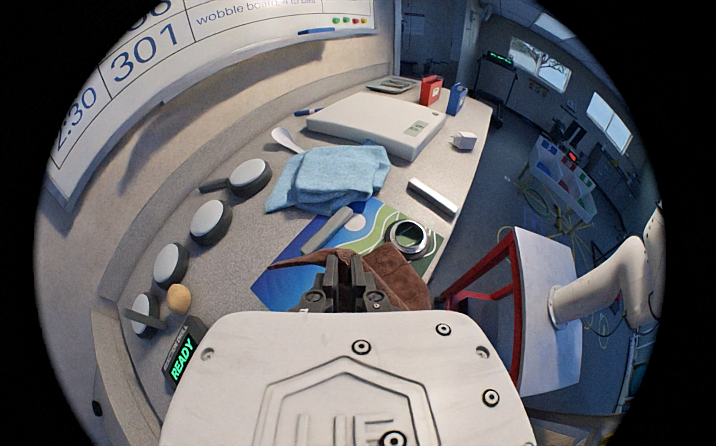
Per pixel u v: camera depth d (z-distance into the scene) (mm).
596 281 167
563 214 1329
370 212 310
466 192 323
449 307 874
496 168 1622
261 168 339
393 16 437
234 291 266
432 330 55
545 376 241
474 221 1327
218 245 306
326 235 277
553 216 1321
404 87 613
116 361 180
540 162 1229
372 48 555
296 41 273
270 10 179
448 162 364
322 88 535
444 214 302
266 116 453
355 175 306
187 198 384
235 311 252
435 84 452
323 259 144
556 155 1013
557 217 1304
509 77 1966
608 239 1106
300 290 261
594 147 1303
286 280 268
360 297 103
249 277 275
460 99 433
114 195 198
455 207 288
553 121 1926
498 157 1722
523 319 324
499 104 2406
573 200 943
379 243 284
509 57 1537
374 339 52
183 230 335
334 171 316
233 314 60
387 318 61
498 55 1516
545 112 1940
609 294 127
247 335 52
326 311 96
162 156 278
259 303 256
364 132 366
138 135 189
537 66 1219
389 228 289
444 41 2159
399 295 244
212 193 375
